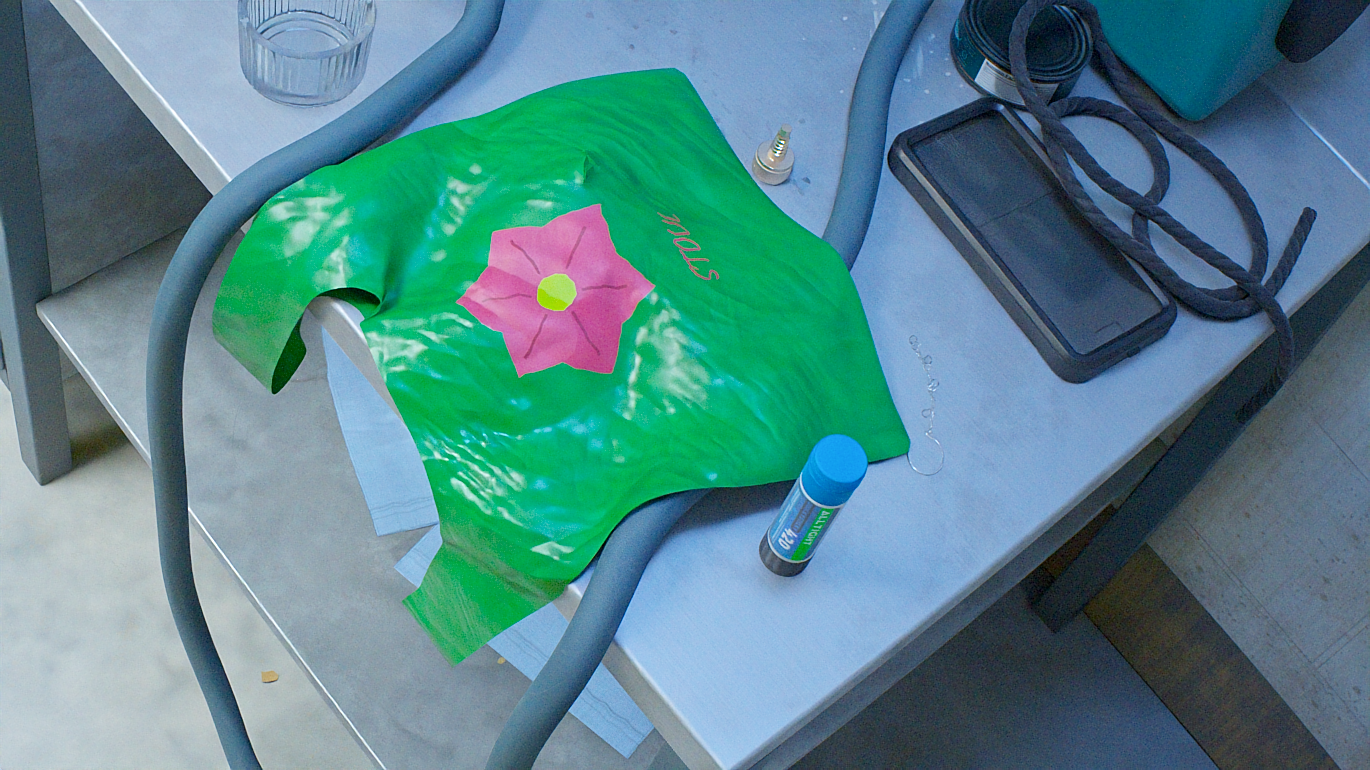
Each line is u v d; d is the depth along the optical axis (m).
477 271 0.909
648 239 0.910
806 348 0.888
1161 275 0.938
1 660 1.730
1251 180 1.010
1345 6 0.955
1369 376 1.330
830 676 0.826
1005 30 1.020
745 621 0.840
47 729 1.695
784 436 0.855
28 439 1.770
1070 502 0.884
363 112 0.956
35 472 1.818
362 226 0.923
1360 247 1.010
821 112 1.014
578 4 1.049
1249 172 1.014
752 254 0.923
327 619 1.423
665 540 0.861
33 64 1.388
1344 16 0.974
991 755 1.718
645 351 0.891
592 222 0.905
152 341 1.015
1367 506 1.390
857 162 0.967
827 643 0.835
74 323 1.561
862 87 1.000
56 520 1.814
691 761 0.822
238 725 1.348
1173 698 1.735
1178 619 1.678
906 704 1.746
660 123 0.973
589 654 0.820
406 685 1.396
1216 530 1.577
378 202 0.930
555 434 0.881
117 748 1.688
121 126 1.520
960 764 1.713
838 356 0.895
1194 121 1.033
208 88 0.999
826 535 0.866
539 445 0.878
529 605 0.879
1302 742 1.582
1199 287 0.952
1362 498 1.392
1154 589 1.692
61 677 1.724
